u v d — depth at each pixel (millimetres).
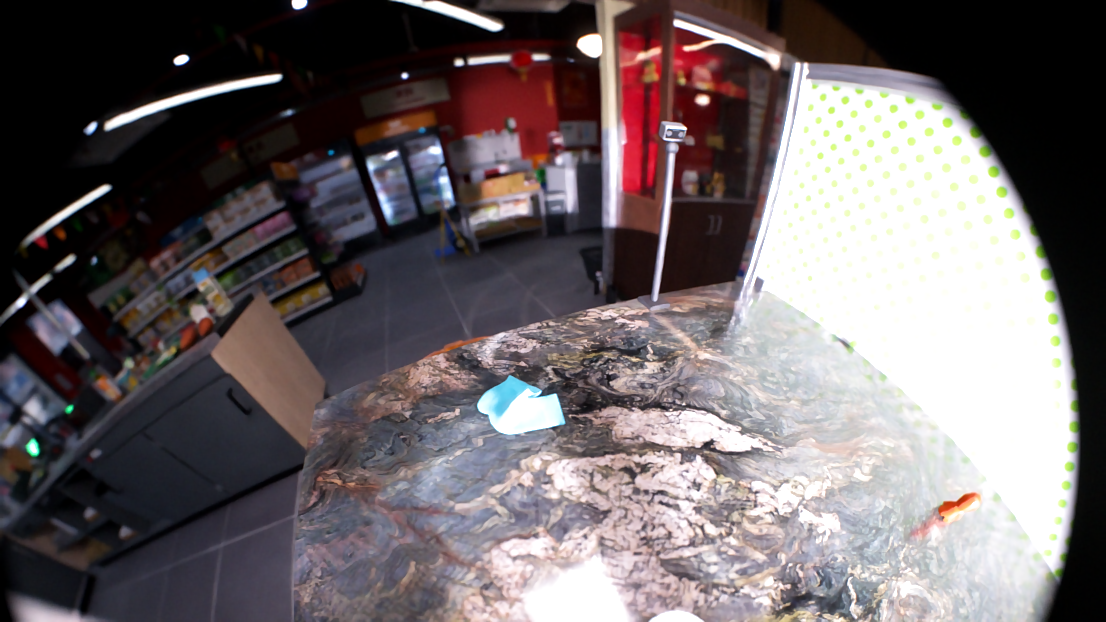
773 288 682
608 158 1347
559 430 460
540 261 2754
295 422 1244
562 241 3140
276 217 1999
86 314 2312
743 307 641
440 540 372
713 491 365
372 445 489
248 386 946
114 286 1542
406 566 353
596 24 2186
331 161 3305
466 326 2079
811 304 587
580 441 443
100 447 665
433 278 2845
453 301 2388
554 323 649
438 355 627
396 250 4034
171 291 1843
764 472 368
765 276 686
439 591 330
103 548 1007
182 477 1002
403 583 339
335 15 1093
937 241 234
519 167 4234
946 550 219
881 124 205
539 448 444
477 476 426
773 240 604
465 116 3598
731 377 490
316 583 343
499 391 526
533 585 325
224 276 2134
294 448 1225
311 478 460
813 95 280
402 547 370
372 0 1063
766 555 300
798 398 441
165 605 938
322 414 564
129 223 2092
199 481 1071
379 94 2834
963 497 212
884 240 337
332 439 513
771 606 262
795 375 477
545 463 427
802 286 590
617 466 409
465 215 5022
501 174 4598
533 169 4459
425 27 1849
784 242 578
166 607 931
